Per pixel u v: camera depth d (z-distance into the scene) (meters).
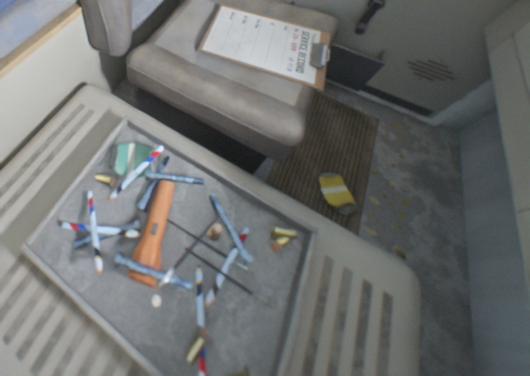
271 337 0.512
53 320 0.537
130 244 0.603
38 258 0.558
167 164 0.714
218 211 0.630
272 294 0.551
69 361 0.501
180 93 0.755
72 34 0.793
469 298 0.754
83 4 0.752
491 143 0.912
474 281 0.763
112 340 0.520
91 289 0.555
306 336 0.524
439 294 0.759
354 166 0.974
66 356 0.505
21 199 0.674
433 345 0.696
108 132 0.786
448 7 0.833
